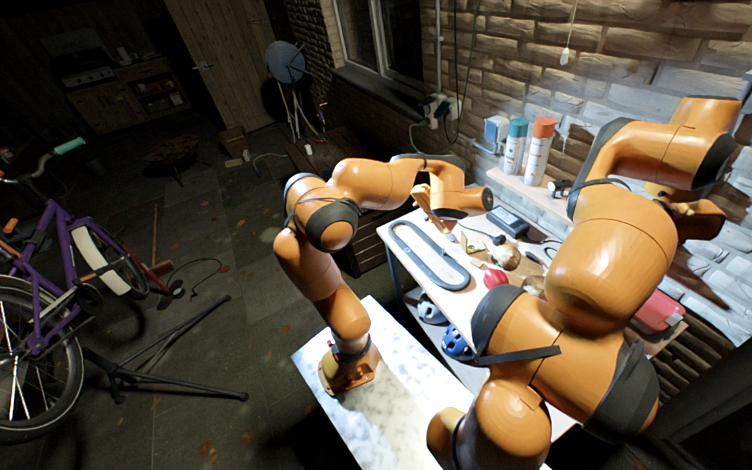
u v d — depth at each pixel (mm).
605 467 1335
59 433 1748
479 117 1352
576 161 1026
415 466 851
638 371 320
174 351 2048
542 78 1012
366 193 655
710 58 646
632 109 818
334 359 1007
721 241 762
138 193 3735
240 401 1752
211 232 2958
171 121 5576
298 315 2129
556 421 765
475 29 1169
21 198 3572
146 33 5535
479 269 1142
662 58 718
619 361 326
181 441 1636
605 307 322
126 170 4274
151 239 3006
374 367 1053
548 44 946
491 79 1201
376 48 2083
